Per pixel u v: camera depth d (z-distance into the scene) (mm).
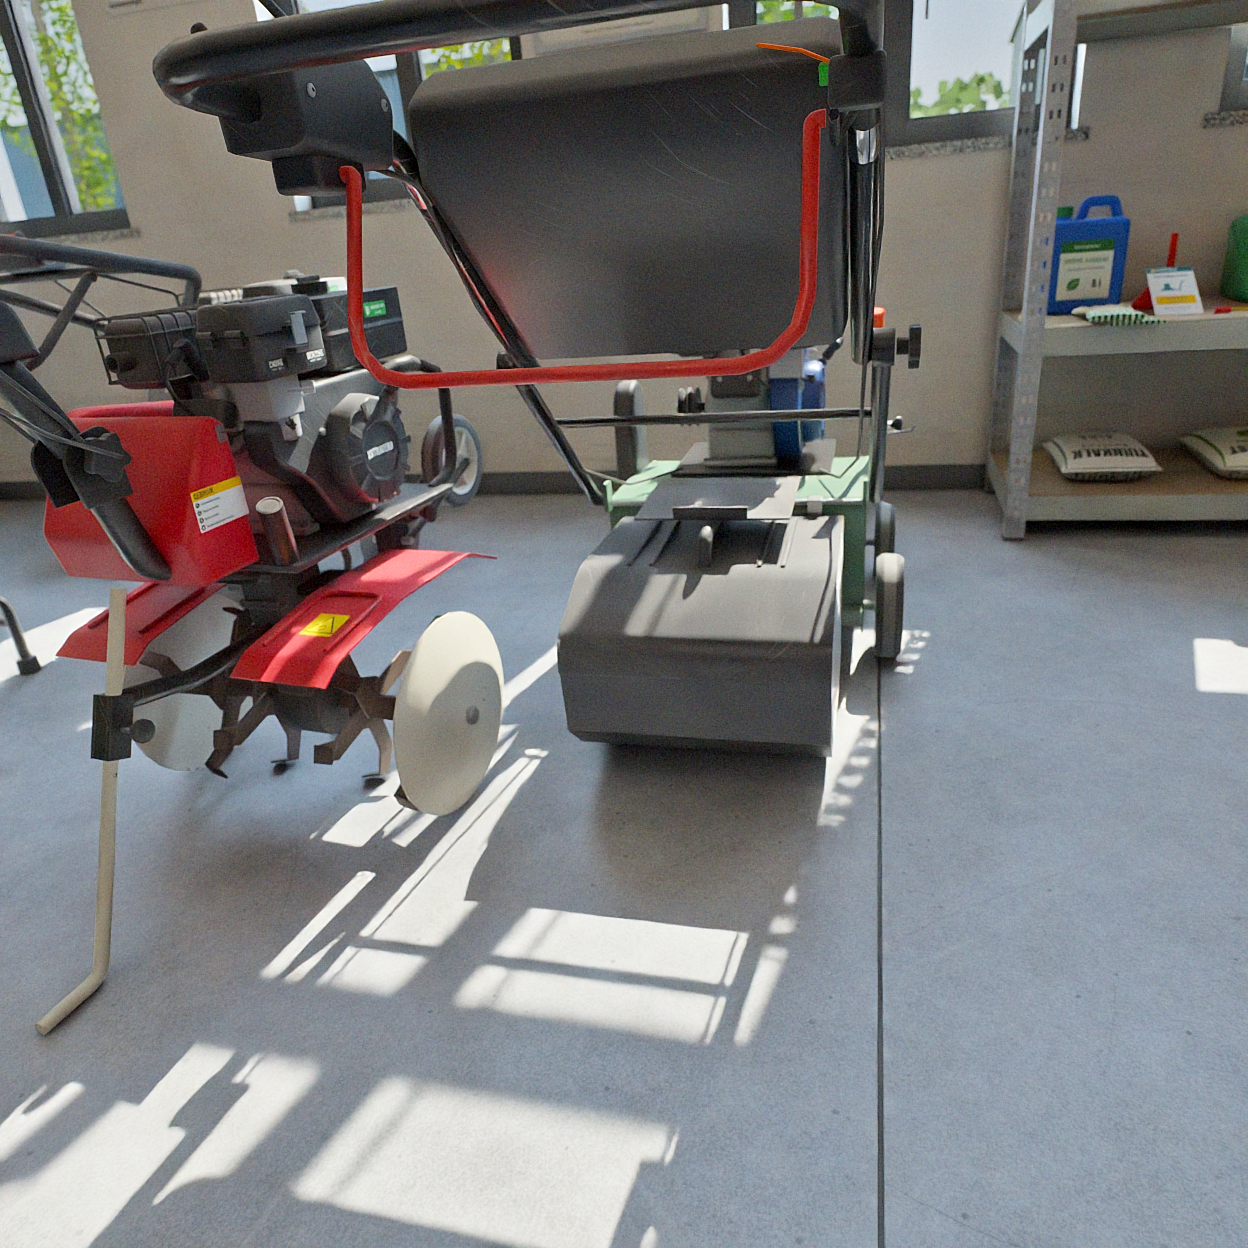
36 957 1184
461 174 900
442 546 2672
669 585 1377
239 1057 1007
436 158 898
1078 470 2278
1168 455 2489
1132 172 2337
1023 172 2397
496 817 1388
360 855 1328
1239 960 1017
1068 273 2245
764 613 1305
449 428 1576
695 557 1441
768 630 1282
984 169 2416
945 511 2584
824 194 873
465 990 1071
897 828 1283
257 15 2722
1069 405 2596
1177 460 2437
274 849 1359
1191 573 2031
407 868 1291
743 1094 912
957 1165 827
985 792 1344
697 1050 966
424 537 2771
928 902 1142
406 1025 1029
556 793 1435
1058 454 2396
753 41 804
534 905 1197
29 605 2489
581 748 1554
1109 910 1103
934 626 1887
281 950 1158
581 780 1463
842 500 1602
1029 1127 855
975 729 1506
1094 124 2317
